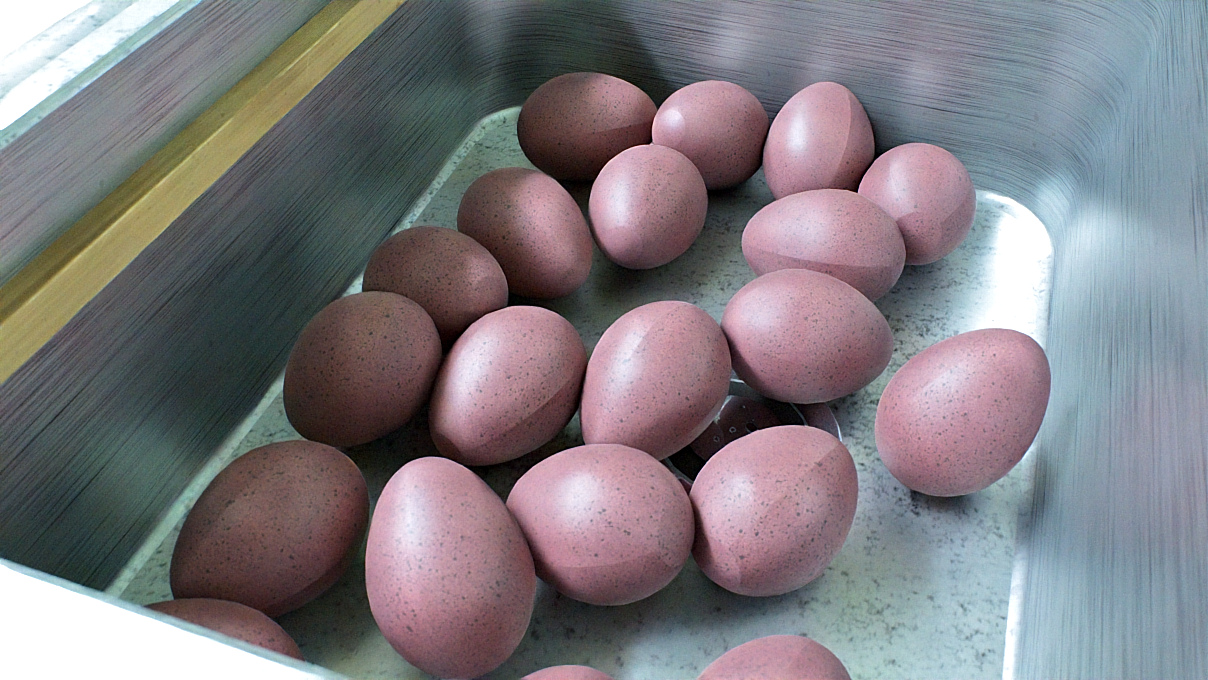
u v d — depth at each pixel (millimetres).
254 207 460
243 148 428
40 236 355
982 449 413
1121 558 325
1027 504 450
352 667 395
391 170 565
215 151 411
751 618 411
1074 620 352
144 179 386
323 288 524
